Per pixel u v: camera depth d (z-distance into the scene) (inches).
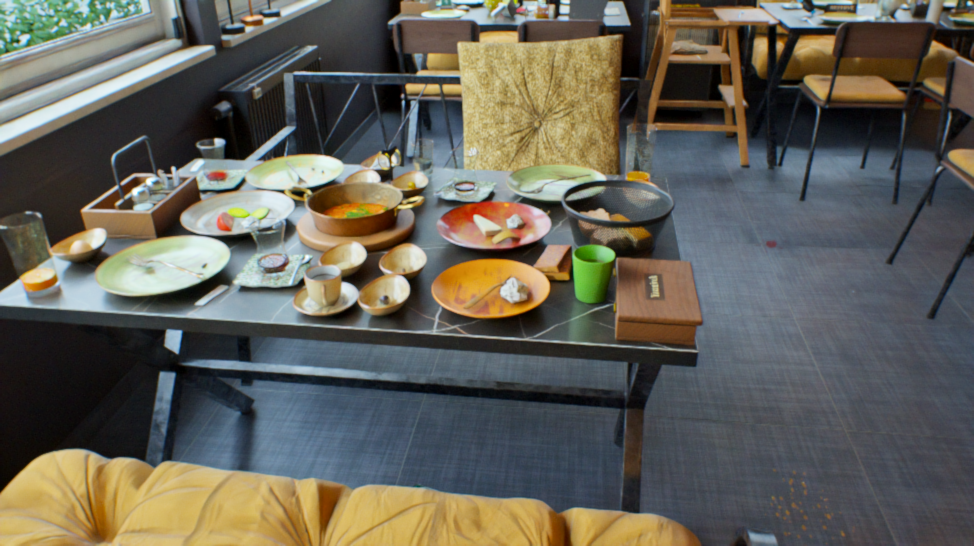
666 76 182.51
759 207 137.26
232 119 104.28
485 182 68.23
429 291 51.21
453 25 131.93
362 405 86.96
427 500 46.90
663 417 84.45
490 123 90.55
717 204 138.74
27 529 46.08
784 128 179.65
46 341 74.72
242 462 78.68
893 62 165.64
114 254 54.43
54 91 77.23
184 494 47.73
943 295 100.61
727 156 162.29
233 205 64.22
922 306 105.32
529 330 46.65
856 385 89.27
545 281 50.39
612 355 45.40
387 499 47.18
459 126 184.15
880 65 166.17
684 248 122.55
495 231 58.31
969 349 95.71
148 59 93.86
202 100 102.95
